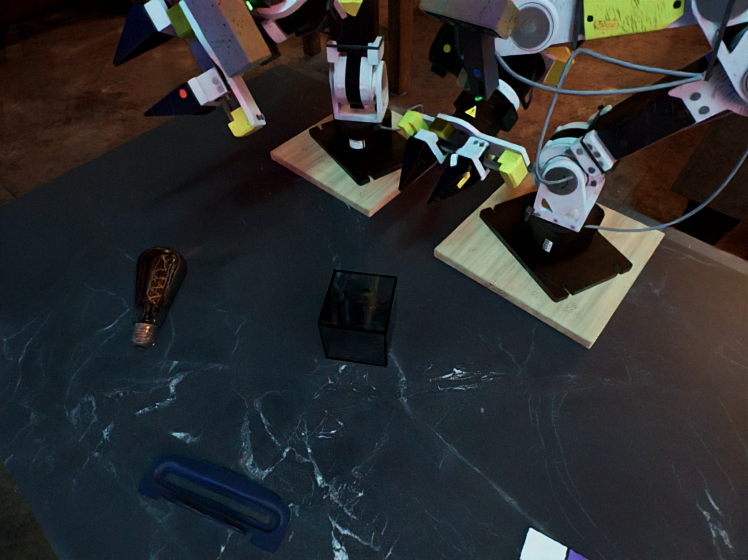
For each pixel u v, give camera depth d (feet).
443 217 2.250
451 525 1.394
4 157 6.748
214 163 2.583
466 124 1.565
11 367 1.787
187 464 1.512
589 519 1.392
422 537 1.376
